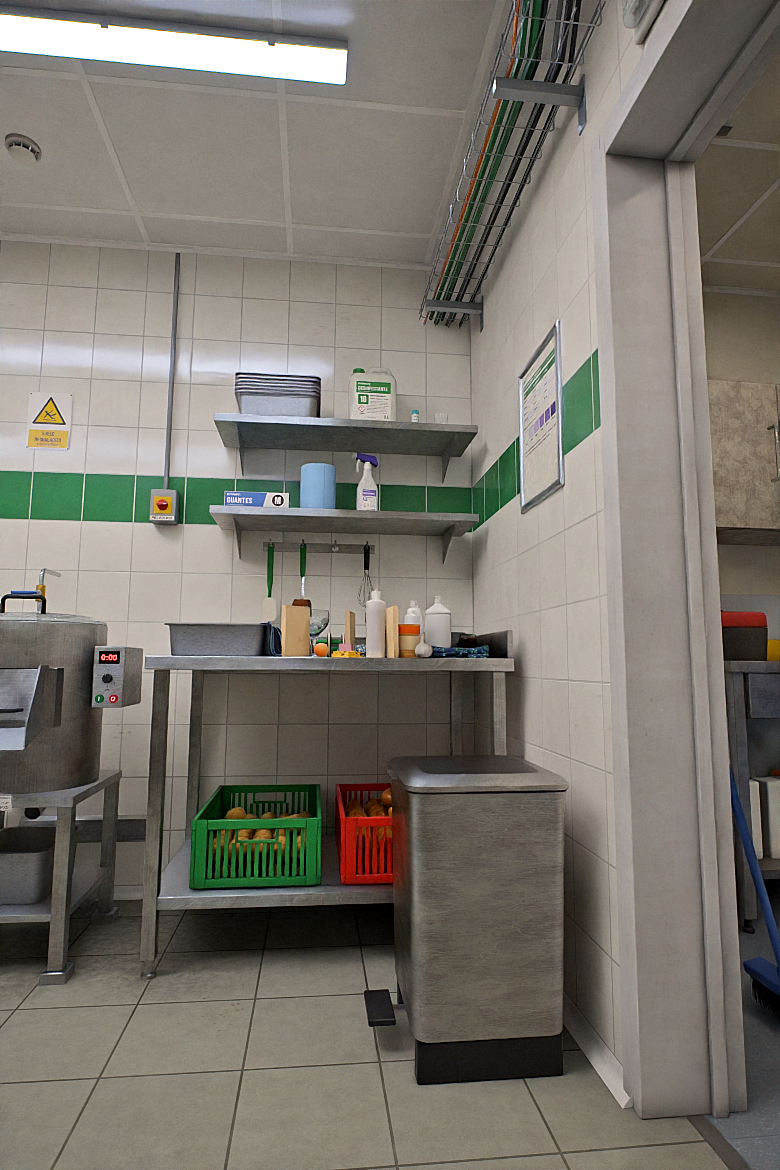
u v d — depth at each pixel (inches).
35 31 67.77
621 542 54.18
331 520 95.44
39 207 98.28
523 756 79.30
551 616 70.88
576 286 65.69
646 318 57.00
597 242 60.21
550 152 73.93
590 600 60.92
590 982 59.14
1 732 71.93
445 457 105.36
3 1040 58.41
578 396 64.67
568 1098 51.18
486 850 54.82
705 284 117.13
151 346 105.34
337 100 79.30
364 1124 48.14
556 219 71.65
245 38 69.82
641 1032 49.50
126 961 74.27
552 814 55.74
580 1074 54.21
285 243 106.62
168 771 97.69
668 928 50.70
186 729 98.71
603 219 58.56
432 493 107.56
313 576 103.70
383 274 111.36
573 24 61.93
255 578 102.64
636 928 50.42
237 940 80.22
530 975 54.21
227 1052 56.99
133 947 77.96
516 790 55.29
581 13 65.59
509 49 72.56
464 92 78.12
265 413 95.22
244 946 78.53
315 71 72.05
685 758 52.52
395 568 105.33
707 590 54.51
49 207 98.28
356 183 93.16
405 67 74.88
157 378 104.80
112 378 103.99
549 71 63.66
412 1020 53.84
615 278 57.14
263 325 107.87
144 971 70.18
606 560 57.12
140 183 93.36
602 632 58.24
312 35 71.09
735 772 85.99
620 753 53.78
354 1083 52.88
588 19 63.81
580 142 65.30
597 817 58.46
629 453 55.24
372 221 101.17
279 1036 59.53
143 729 98.02
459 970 53.61
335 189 94.37
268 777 99.19
